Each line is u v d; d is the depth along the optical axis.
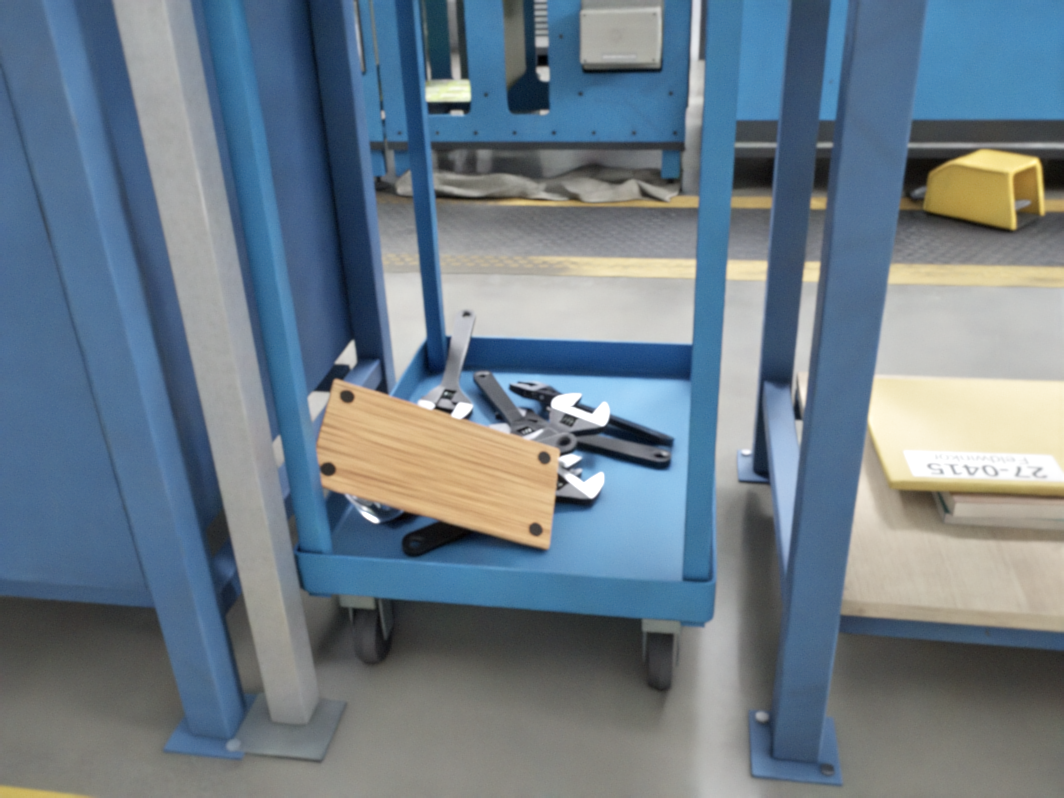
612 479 1.157
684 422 1.272
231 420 0.846
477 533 1.070
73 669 1.110
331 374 1.412
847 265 0.712
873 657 1.080
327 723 1.016
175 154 0.738
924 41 2.406
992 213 2.301
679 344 1.380
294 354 0.884
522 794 0.934
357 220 1.352
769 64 2.489
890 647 1.093
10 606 1.214
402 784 0.950
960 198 2.349
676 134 2.626
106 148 0.747
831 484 0.799
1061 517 0.977
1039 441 1.056
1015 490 0.986
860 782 0.932
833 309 0.729
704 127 0.722
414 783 0.951
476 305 2.033
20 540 0.938
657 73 2.563
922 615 0.896
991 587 0.910
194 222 0.762
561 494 1.101
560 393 1.313
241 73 0.760
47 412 0.859
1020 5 2.336
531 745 0.987
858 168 0.679
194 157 0.737
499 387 1.331
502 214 2.576
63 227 0.751
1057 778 0.928
